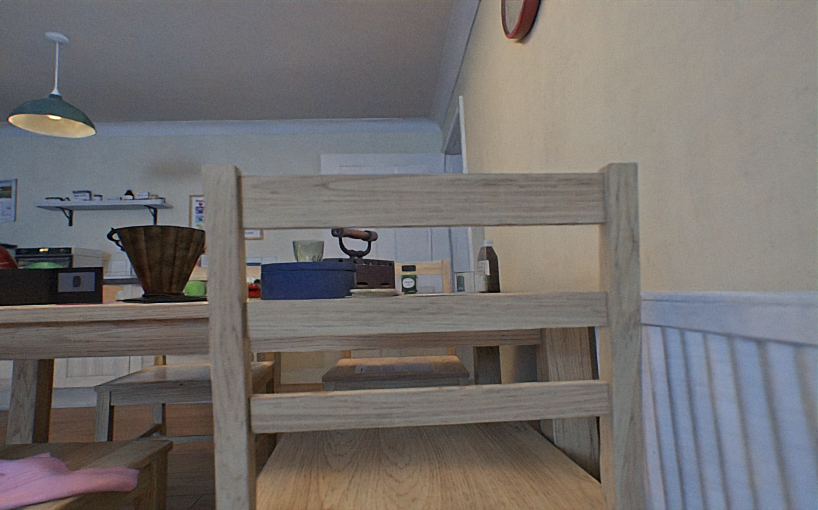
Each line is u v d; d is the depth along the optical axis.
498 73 1.696
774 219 0.503
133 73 2.650
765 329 0.350
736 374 0.386
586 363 0.788
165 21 2.163
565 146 1.088
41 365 1.456
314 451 0.744
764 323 0.350
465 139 2.475
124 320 0.802
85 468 0.701
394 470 0.656
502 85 1.646
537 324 0.489
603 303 0.494
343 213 0.471
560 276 1.155
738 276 0.558
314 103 3.126
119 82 2.757
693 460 0.455
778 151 0.496
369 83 2.847
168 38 2.303
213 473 1.621
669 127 0.683
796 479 0.334
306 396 0.472
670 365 0.478
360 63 2.596
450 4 2.082
